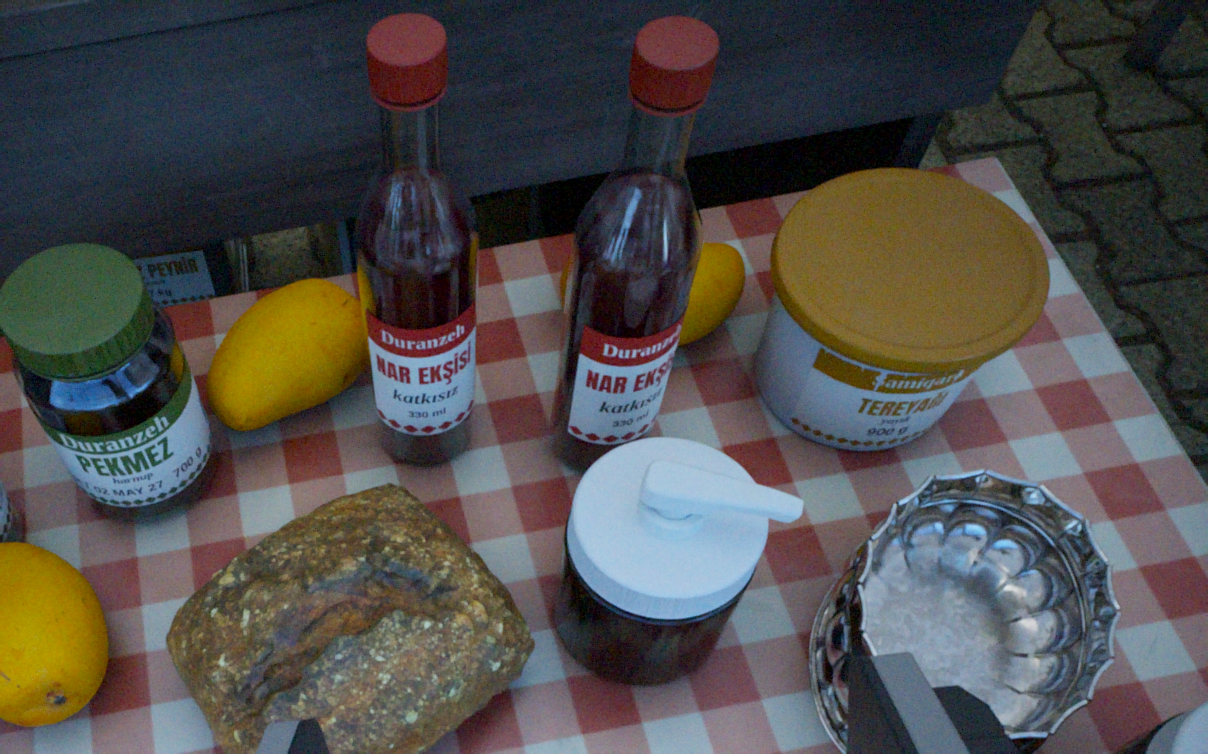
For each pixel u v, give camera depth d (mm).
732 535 446
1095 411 577
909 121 678
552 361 614
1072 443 569
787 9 570
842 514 558
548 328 625
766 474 572
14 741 529
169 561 570
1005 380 590
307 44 538
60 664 486
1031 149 1690
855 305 506
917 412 540
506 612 487
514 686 526
